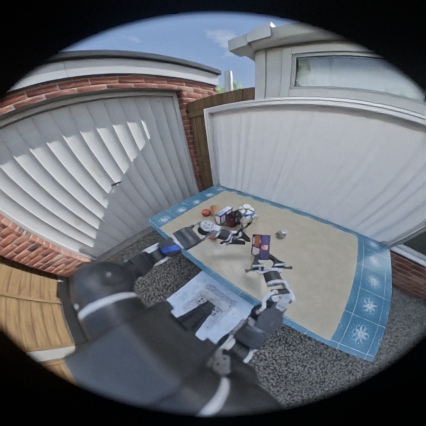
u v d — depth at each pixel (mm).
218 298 610
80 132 604
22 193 484
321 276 446
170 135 1185
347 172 469
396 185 328
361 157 379
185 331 125
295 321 315
